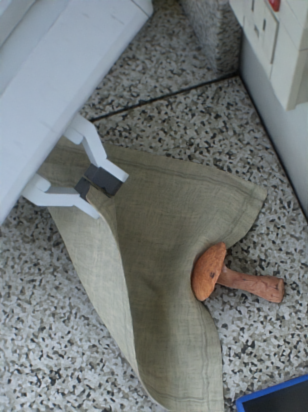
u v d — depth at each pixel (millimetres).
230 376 436
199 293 430
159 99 491
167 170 470
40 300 449
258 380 436
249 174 471
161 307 441
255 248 457
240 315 446
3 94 335
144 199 465
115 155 474
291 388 424
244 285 435
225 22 428
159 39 501
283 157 471
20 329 445
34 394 434
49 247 459
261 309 447
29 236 461
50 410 431
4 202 354
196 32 494
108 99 487
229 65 480
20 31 328
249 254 456
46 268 455
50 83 341
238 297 449
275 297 434
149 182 468
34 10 327
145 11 345
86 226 419
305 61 280
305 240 459
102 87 490
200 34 485
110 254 405
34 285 452
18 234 461
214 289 451
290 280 452
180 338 434
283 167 479
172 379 433
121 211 463
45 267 455
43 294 451
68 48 338
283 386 425
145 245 456
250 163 473
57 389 435
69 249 435
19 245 459
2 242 460
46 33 332
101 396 434
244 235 454
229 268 454
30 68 335
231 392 434
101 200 374
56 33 333
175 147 477
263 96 462
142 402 432
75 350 441
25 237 461
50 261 456
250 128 480
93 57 344
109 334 444
